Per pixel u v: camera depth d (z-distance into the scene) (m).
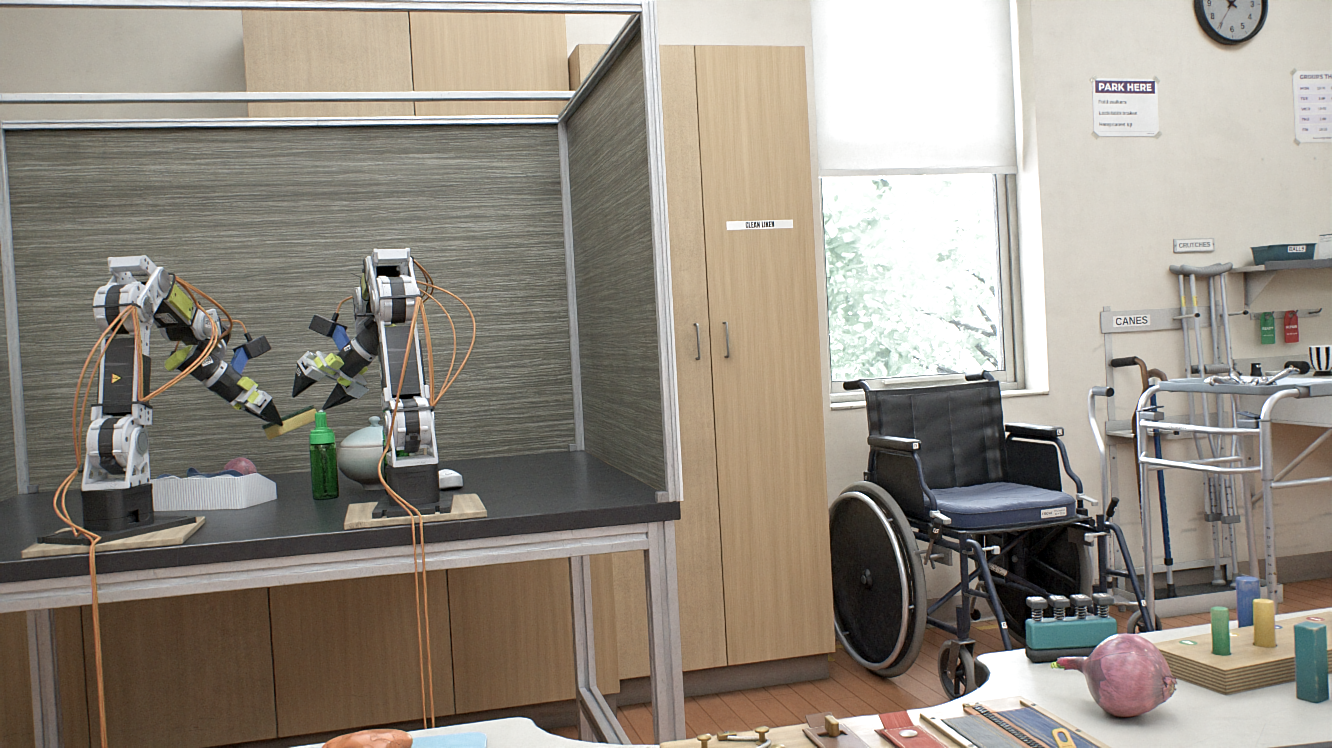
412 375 2.035
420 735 1.077
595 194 2.596
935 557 3.291
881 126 4.207
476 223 2.905
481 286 2.910
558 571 3.217
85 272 2.696
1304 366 4.392
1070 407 4.288
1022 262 4.381
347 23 3.318
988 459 3.821
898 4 4.217
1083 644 1.194
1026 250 4.350
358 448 2.330
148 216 2.726
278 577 1.844
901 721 0.981
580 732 2.930
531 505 2.034
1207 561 4.418
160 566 1.793
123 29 3.476
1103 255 4.314
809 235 3.515
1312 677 1.034
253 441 2.788
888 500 3.484
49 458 2.684
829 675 3.652
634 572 3.394
